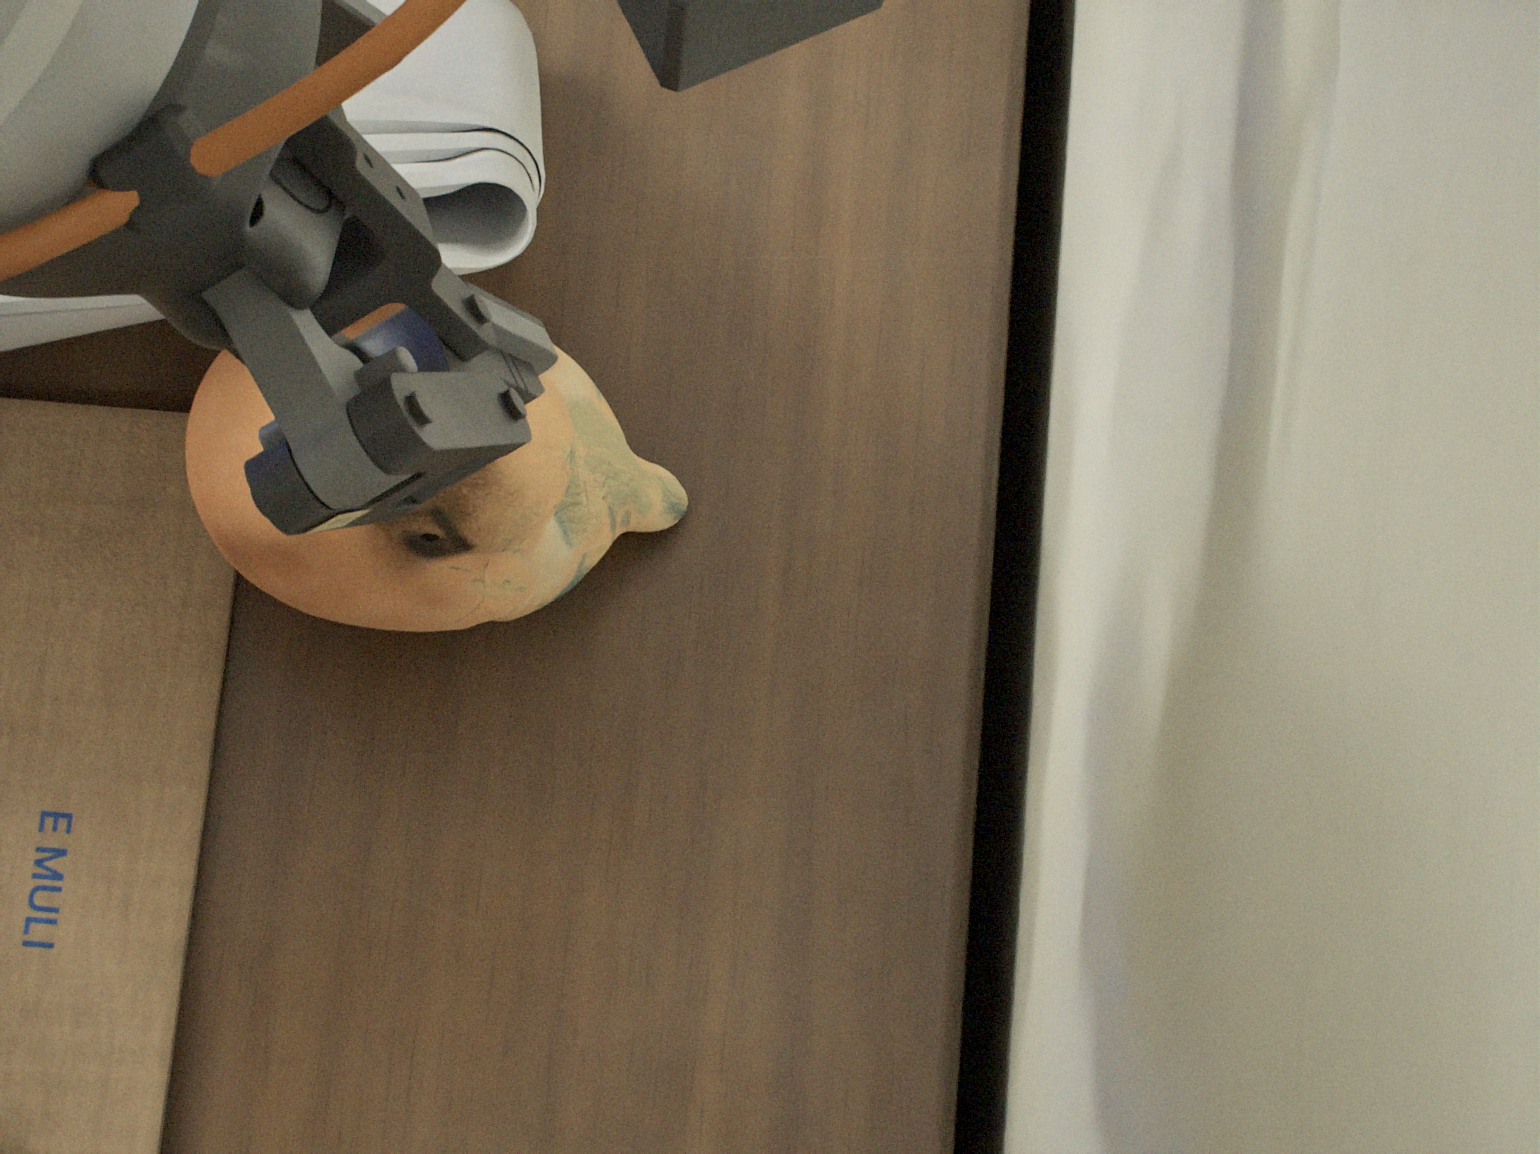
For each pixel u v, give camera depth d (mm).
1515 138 273
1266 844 380
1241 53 467
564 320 784
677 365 781
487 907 745
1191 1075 429
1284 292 403
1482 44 290
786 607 765
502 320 550
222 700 757
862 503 772
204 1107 732
